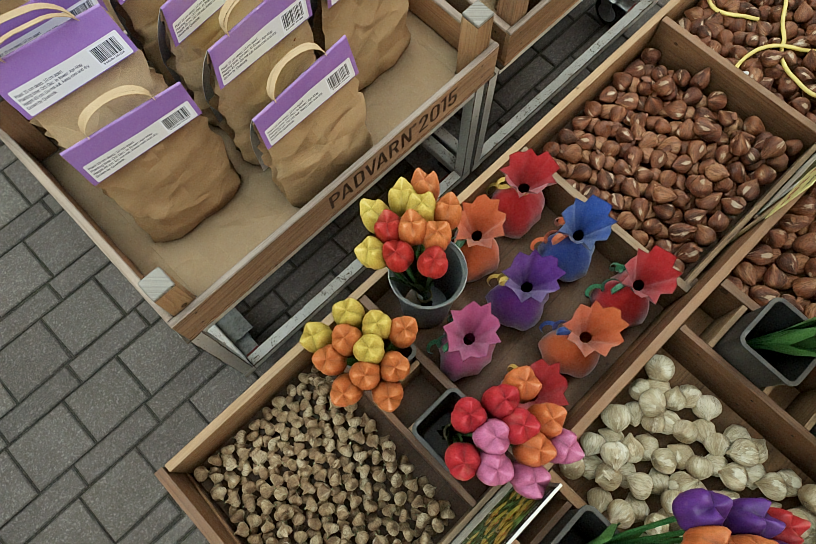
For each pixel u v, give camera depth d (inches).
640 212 48.07
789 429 38.24
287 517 41.68
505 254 49.49
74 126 38.03
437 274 33.27
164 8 35.20
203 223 44.92
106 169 35.25
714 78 51.29
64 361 65.85
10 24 35.38
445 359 43.51
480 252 44.61
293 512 41.89
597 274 48.94
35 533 60.97
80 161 33.85
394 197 34.01
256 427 44.59
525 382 29.27
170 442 63.23
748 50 53.38
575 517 33.42
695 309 39.80
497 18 46.34
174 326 39.52
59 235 70.14
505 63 49.10
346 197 44.80
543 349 45.01
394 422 41.57
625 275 44.37
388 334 32.98
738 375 38.68
